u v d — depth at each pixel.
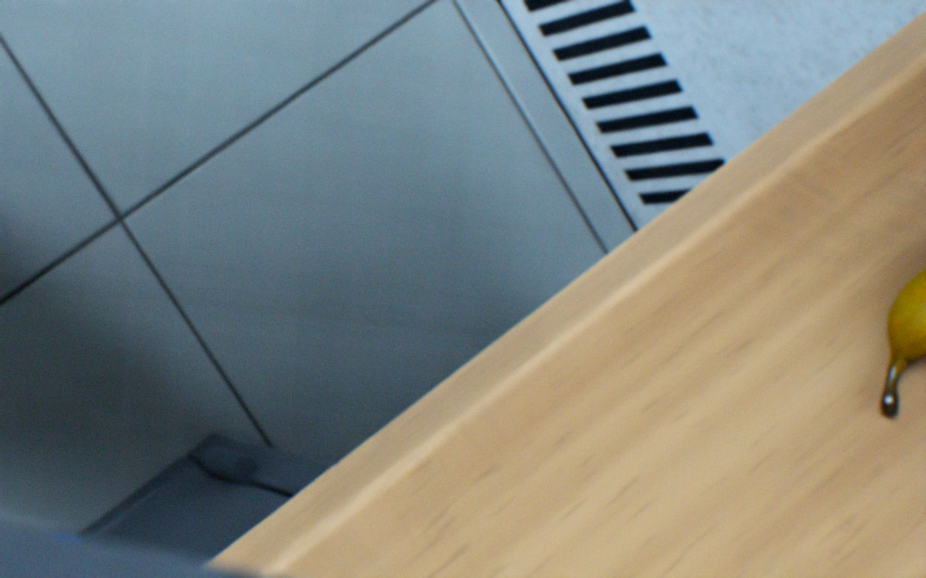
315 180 1.152
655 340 0.355
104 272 1.108
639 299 0.354
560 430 0.349
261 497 0.955
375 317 1.165
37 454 1.095
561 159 1.206
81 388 1.104
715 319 0.359
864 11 0.842
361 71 1.162
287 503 0.357
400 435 0.354
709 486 0.359
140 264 1.115
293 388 1.147
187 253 1.125
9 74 1.089
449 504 0.341
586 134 1.142
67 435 1.101
